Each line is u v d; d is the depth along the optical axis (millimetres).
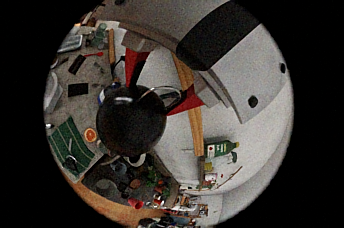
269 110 145
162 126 68
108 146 53
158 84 341
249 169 317
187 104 58
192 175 589
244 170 351
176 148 463
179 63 85
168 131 425
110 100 50
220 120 304
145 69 330
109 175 214
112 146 50
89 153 157
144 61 51
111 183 179
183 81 93
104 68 303
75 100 141
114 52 341
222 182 564
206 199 1337
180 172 613
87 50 142
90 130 204
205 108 311
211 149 282
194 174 566
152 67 316
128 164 385
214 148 277
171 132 421
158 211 736
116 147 50
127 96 52
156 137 64
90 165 129
